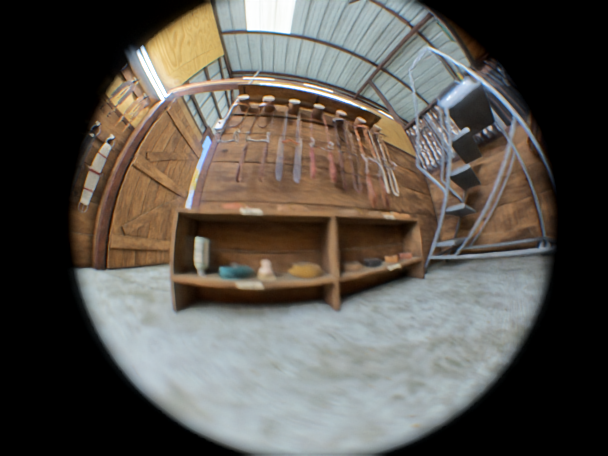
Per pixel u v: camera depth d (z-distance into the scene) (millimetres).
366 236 797
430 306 340
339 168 864
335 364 193
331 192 798
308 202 738
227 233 577
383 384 114
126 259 449
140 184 610
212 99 1602
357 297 600
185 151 1227
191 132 1228
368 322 357
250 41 1039
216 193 600
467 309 218
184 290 367
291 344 272
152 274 563
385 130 1262
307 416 70
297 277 522
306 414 74
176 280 319
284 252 664
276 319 410
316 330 344
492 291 211
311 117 904
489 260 507
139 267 591
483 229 629
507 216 402
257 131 759
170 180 1040
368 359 192
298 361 207
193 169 1524
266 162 725
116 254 351
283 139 745
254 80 913
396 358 171
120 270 355
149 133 553
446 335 171
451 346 130
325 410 81
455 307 263
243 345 239
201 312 350
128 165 478
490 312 138
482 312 162
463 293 318
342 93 2690
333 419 63
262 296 556
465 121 473
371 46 1143
